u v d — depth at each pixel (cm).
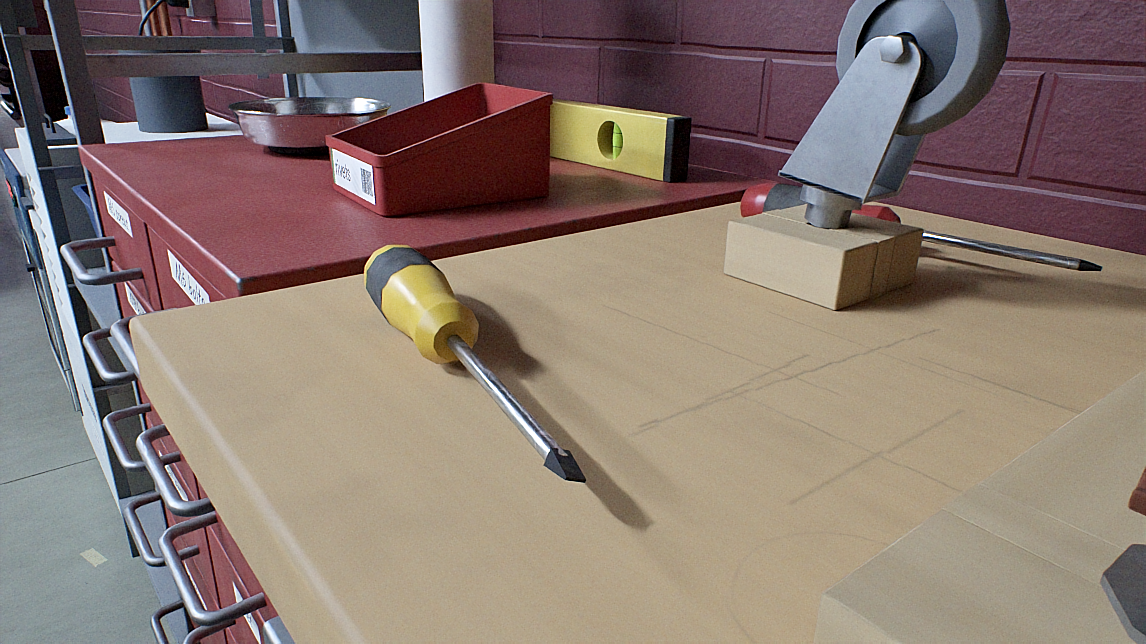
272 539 20.6
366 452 23.9
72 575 150.4
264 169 66.1
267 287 40.1
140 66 80.8
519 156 55.4
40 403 214.7
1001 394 28.5
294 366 29.7
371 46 118.5
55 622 139.1
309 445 24.3
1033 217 50.3
